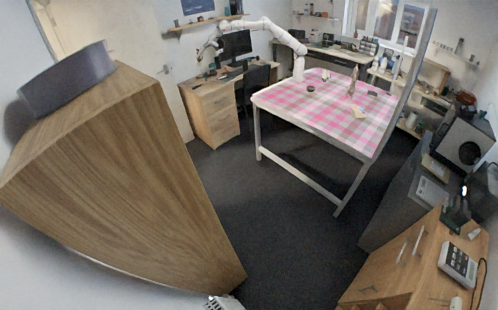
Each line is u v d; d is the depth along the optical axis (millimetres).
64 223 173
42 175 133
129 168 210
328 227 1390
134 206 245
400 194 885
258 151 1853
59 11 751
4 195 104
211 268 603
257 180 1813
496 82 575
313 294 1066
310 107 1247
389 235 923
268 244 1372
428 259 408
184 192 304
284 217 1513
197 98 1718
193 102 1860
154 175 243
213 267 610
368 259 1073
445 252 375
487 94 705
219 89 1705
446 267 345
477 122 528
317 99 1320
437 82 1321
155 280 396
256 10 1999
